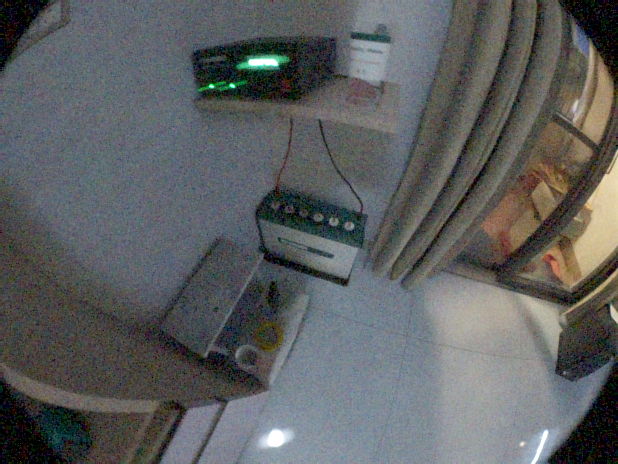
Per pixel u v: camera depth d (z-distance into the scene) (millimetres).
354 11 470
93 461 76
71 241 291
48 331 111
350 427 692
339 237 917
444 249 760
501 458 398
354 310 1056
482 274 1143
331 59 520
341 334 977
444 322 979
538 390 593
